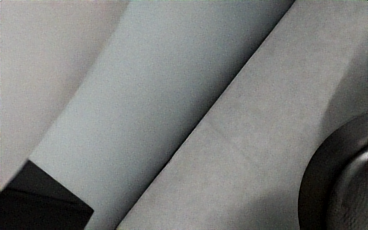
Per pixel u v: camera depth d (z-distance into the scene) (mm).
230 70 247
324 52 210
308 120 204
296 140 204
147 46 209
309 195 171
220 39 231
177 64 225
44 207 52
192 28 218
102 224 256
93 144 222
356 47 202
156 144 246
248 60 233
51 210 53
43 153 209
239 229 205
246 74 230
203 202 220
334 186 185
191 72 232
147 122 234
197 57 229
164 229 227
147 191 240
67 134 211
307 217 168
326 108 201
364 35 202
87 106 209
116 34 197
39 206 52
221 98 233
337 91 201
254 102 222
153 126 238
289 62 218
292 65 217
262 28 244
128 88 216
